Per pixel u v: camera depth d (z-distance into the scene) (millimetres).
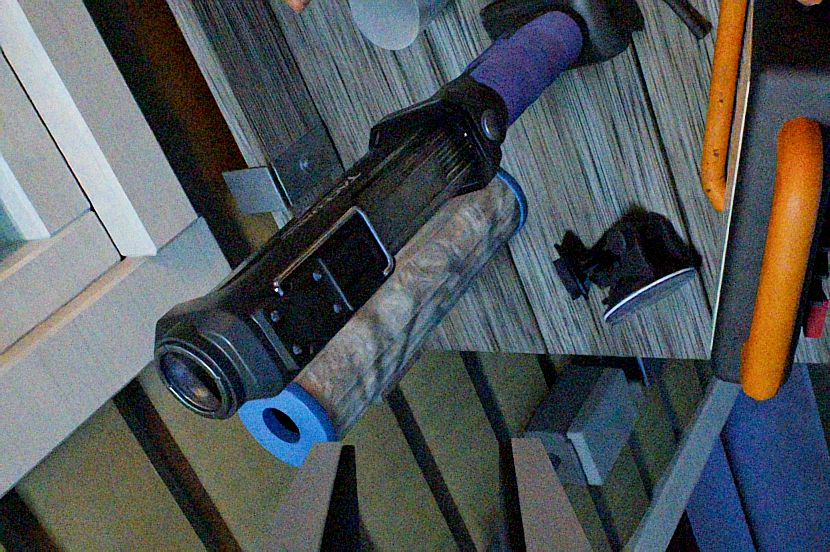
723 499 1900
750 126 385
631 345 718
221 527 759
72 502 652
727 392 1489
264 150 703
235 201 766
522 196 688
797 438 1825
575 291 664
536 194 685
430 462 961
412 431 944
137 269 684
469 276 642
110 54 653
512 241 721
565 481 1069
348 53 700
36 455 622
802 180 355
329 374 543
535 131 655
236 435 760
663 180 625
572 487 1149
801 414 1789
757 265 419
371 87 707
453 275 625
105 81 649
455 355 976
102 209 677
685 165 611
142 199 669
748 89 386
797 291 379
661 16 564
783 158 362
